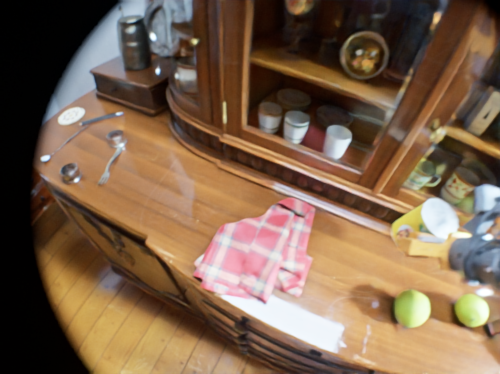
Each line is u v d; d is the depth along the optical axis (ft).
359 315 1.522
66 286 3.966
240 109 1.668
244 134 1.819
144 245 2.041
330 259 1.745
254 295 1.469
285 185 2.040
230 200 1.907
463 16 0.895
